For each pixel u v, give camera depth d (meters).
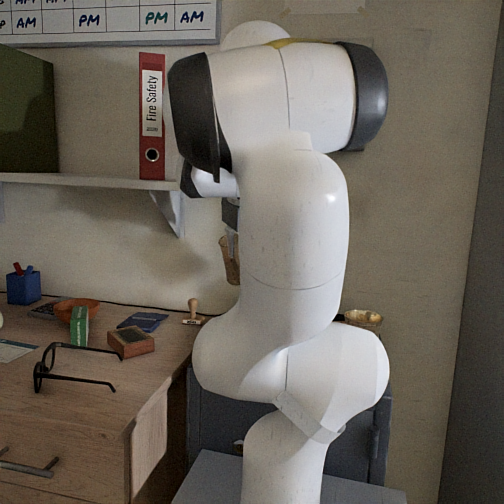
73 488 0.769
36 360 0.925
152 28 1.172
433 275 1.122
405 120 1.079
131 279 1.320
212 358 0.502
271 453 0.516
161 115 1.003
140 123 0.995
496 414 0.832
